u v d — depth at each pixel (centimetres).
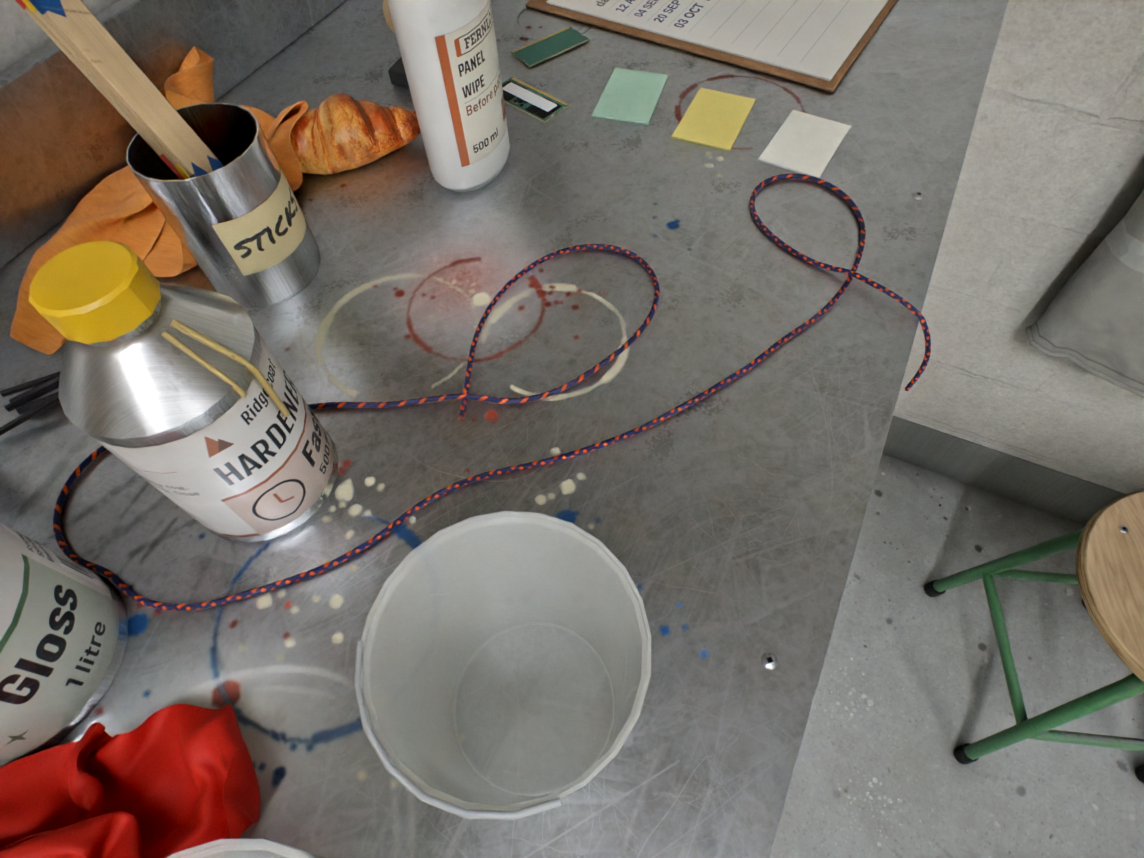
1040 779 105.1
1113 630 76.7
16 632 25.8
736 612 31.8
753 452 36.5
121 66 35.2
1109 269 81.0
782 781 27.9
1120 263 79.5
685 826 27.1
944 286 100.7
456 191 49.1
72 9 33.3
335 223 48.1
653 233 46.2
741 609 31.8
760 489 35.2
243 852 27.2
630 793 27.8
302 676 30.9
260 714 30.1
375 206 48.9
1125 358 87.9
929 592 120.6
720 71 56.7
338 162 49.7
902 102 53.3
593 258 45.1
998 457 123.7
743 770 28.1
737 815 27.3
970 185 87.2
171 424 25.7
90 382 24.9
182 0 51.6
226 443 27.9
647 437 37.2
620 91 55.3
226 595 33.2
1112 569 80.5
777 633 31.1
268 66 60.0
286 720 29.9
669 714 29.4
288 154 49.3
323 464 34.8
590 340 41.2
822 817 103.5
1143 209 74.0
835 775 106.5
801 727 28.9
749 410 37.9
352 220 48.2
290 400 31.2
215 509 31.1
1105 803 103.0
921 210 46.4
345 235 47.3
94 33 34.1
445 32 39.5
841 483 35.2
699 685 30.0
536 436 37.6
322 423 38.6
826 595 32.0
